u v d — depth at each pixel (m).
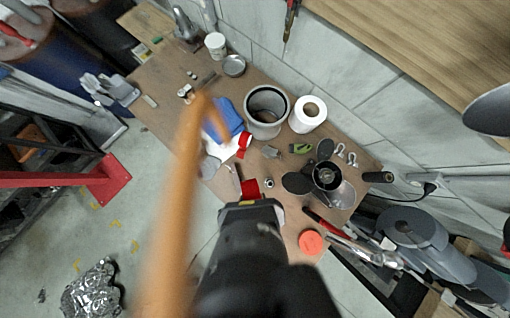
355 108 0.465
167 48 0.677
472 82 0.220
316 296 0.054
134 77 0.643
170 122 0.597
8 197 1.000
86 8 0.778
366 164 0.565
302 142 0.582
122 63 1.205
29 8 0.719
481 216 0.417
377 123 0.448
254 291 0.065
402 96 0.335
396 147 0.466
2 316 1.147
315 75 0.474
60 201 1.375
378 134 0.479
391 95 0.352
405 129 0.394
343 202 0.446
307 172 0.471
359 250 0.214
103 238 1.311
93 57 0.987
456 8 0.178
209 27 0.665
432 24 0.206
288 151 0.574
